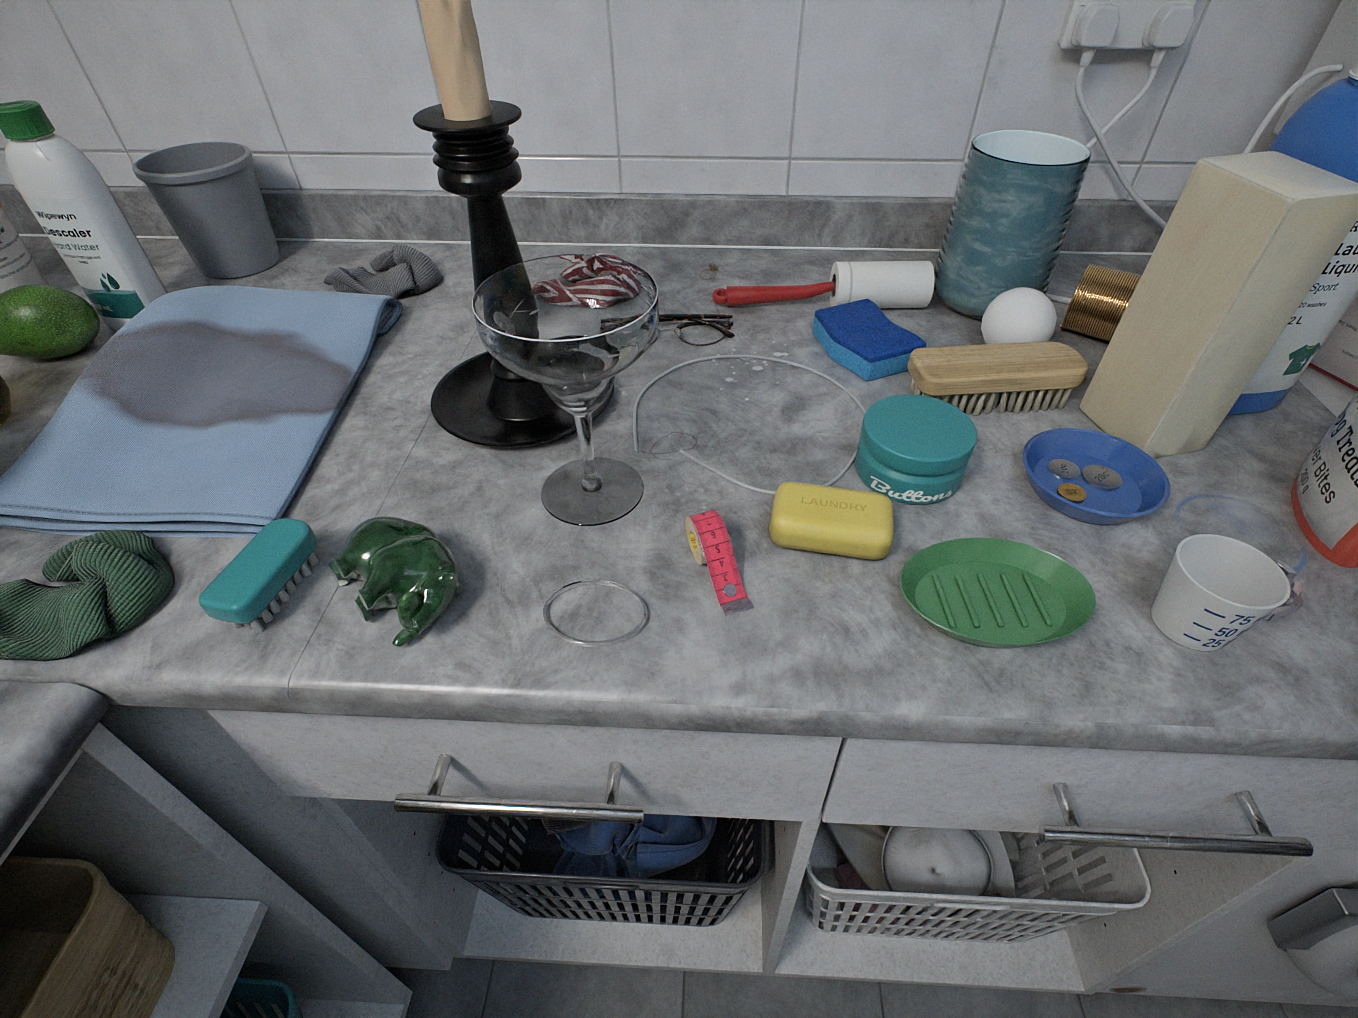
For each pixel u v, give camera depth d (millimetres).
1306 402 627
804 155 806
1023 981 963
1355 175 477
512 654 436
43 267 840
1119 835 470
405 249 788
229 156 810
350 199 855
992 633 441
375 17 734
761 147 802
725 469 564
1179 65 727
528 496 541
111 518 505
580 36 736
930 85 751
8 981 598
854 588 473
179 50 764
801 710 412
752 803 549
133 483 531
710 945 996
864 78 750
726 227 855
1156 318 527
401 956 948
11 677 431
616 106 781
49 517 499
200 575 484
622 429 603
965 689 417
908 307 750
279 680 425
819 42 729
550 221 861
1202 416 547
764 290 744
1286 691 415
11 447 589
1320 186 437
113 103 805
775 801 545
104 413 561
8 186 871
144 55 769
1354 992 808
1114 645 439
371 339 684
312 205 862
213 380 616
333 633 448
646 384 653
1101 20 669
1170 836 469
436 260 849
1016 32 715
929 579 474
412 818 807
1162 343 526
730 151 807
